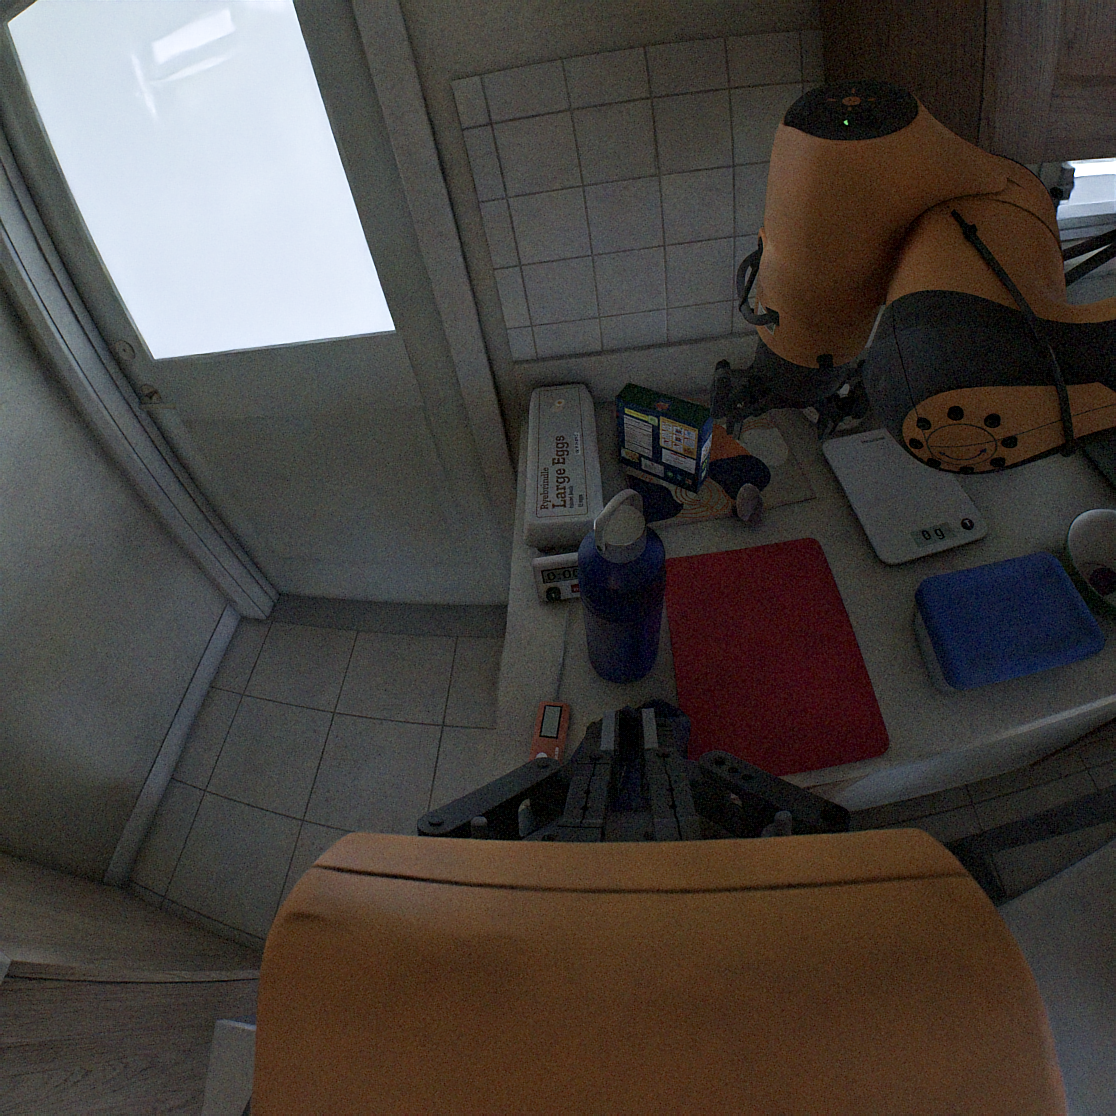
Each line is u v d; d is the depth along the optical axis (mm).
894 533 480
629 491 366
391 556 1423
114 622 1134
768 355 345
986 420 144
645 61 603
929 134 184
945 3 302
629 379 839
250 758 1158
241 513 1437
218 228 969
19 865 580
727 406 432
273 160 881
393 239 908
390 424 1141
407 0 616
